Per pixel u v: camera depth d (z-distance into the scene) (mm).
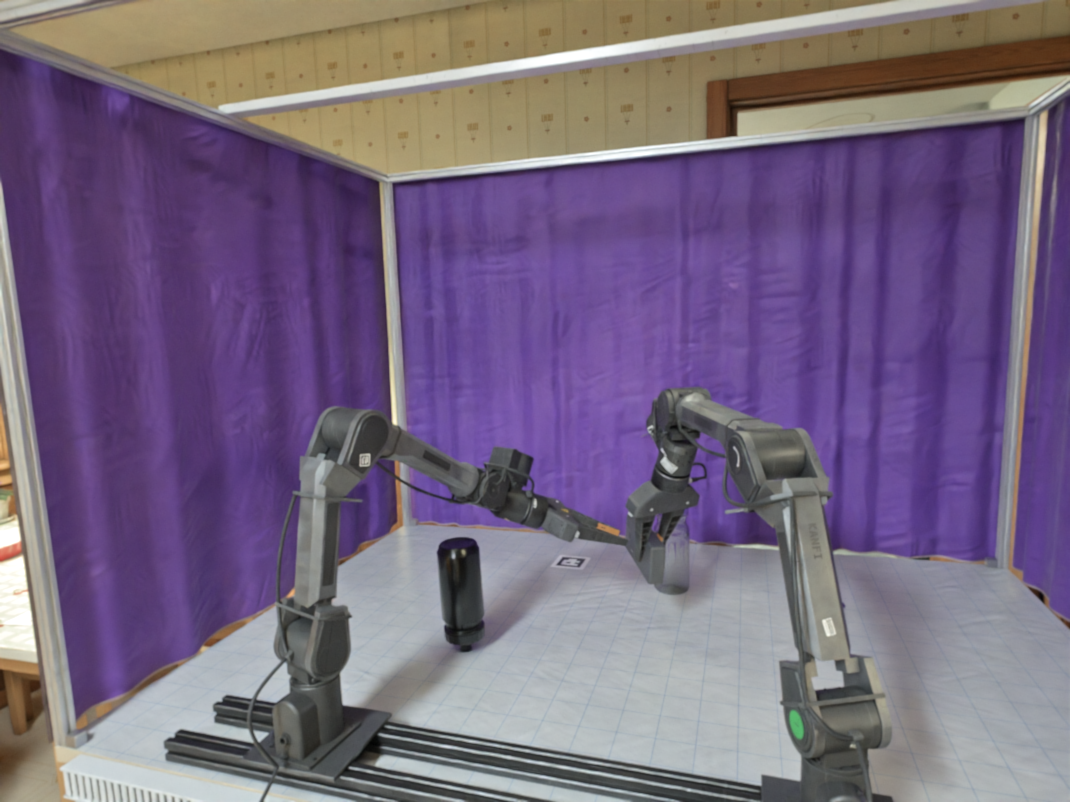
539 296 1701
